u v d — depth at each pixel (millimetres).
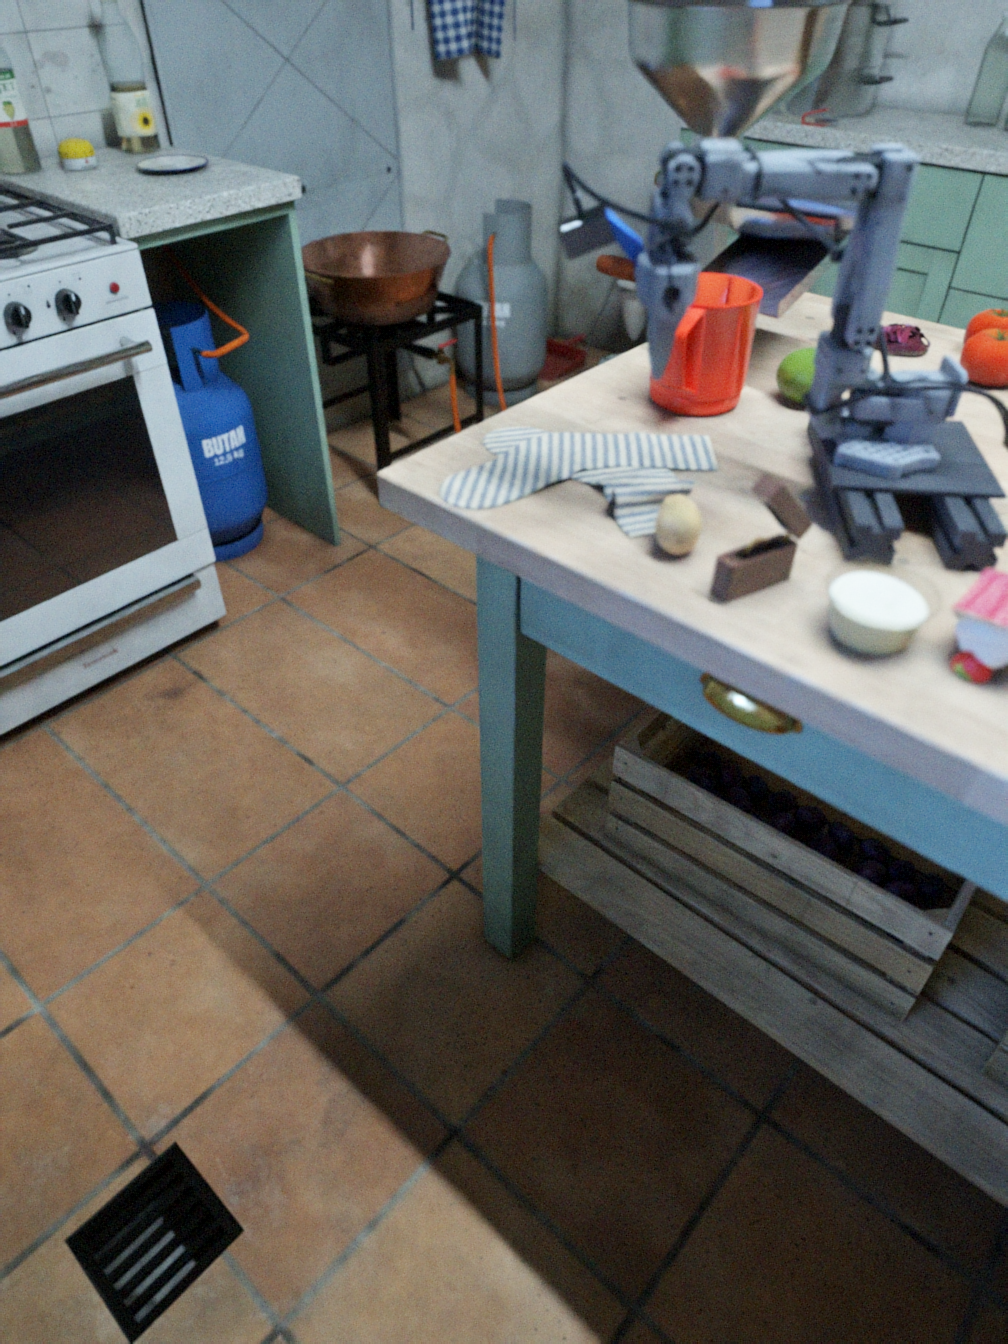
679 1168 1187
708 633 703
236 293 2094
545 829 1374
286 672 1962
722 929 1254
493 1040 1322
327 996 1377
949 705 637
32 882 1539
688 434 966
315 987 1388
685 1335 1048
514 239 2708
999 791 592
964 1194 1162
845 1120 1233
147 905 1503
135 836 1615
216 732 1819
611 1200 1157
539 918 1481
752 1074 1282
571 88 2969
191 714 1860
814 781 806
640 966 1414
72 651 1743
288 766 1746
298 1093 1264
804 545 797
